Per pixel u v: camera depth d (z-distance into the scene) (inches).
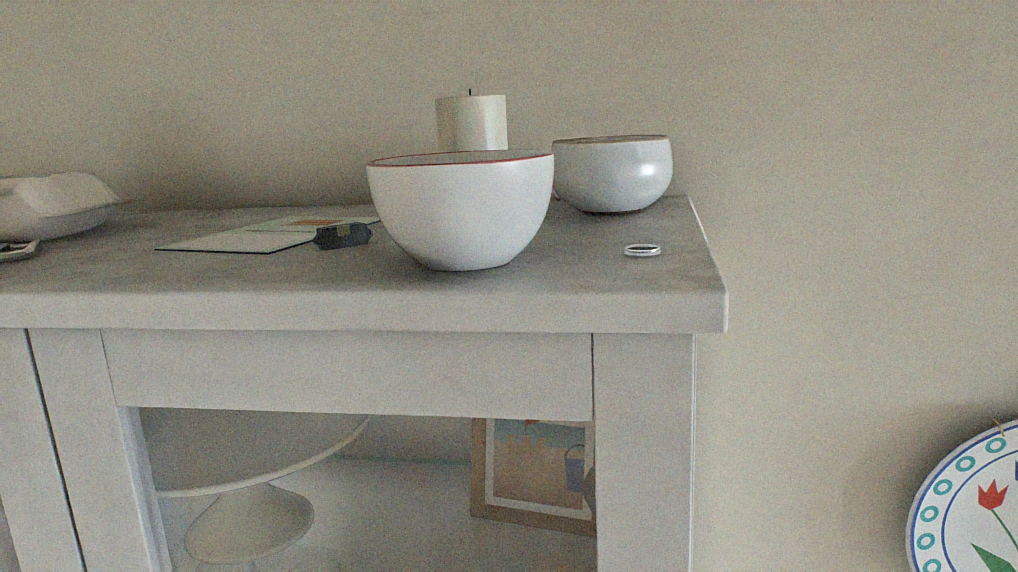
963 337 25.43
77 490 17.56
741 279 26.37
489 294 13.61
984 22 22.70
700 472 28.77
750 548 29.26
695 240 17.30
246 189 29.20
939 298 25.22
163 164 29.62
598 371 14.10
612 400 14.21
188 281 15.85
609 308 13.22
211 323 14.96
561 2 24.95
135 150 29.69
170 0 27.64
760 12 23.85
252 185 29.10
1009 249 24.36
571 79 25.59
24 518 18.17
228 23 27.45
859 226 25.08
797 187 25.13
